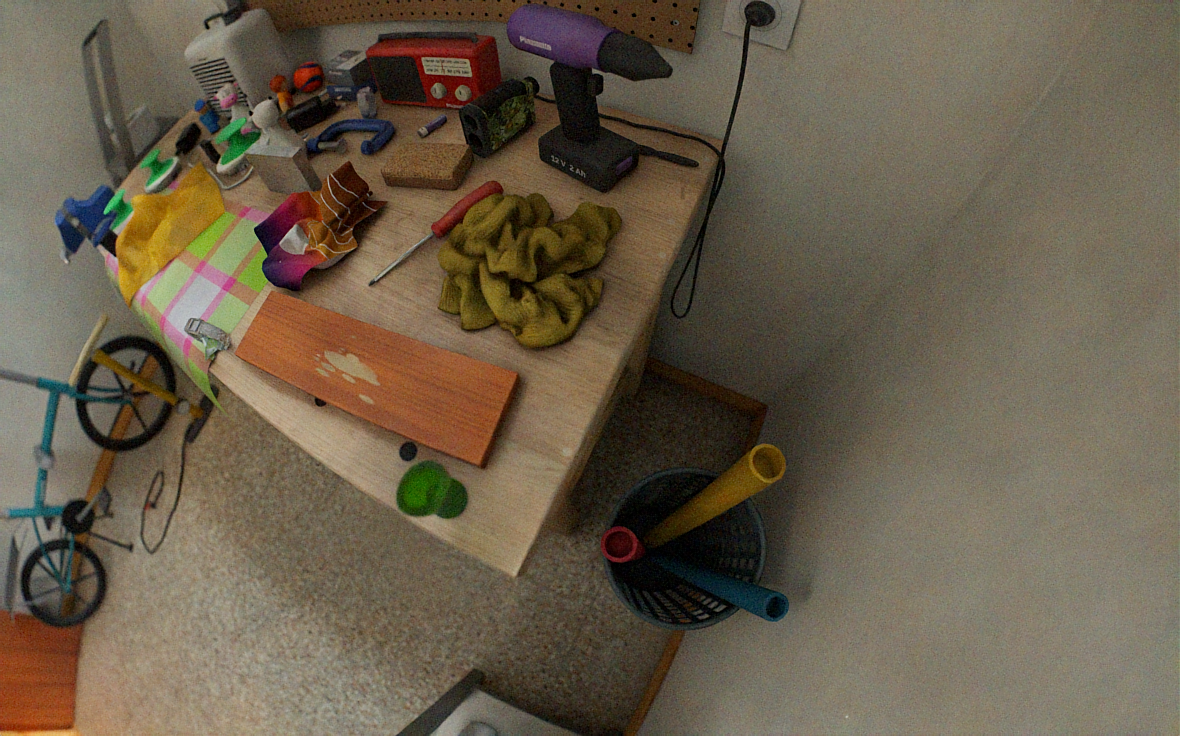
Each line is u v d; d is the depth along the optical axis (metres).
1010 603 0.194
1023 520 0.219
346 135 0.556
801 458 0.790
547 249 0.400
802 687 0.396
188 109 0.983
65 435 0.818
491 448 0.363
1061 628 0.138
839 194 0.557
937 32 0.292
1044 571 0.177
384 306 0.425
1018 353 0.288
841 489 0.568
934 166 0.436
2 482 0.448
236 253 0.457
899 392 0.508
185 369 0.428
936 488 0.352
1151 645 0.065
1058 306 0.243
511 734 0.818
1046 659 0.136
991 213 0.377
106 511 0.818
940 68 0.326
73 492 0.859
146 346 1.028
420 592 1.063
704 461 1.251
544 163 0.517
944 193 0.459
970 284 0.401
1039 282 0.274
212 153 0.525
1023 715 0.126
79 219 0.427
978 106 0.334
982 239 0.390
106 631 0.767
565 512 0.799
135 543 0.976
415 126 0.557
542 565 1.116
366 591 1.048
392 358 0.381
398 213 0.480
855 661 0.337
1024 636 0.165
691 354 1.174
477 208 0.425
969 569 0.256
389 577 1.072
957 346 0.399
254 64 0.498
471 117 0.480
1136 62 0.110
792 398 1.020
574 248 0.421
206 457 1.164
